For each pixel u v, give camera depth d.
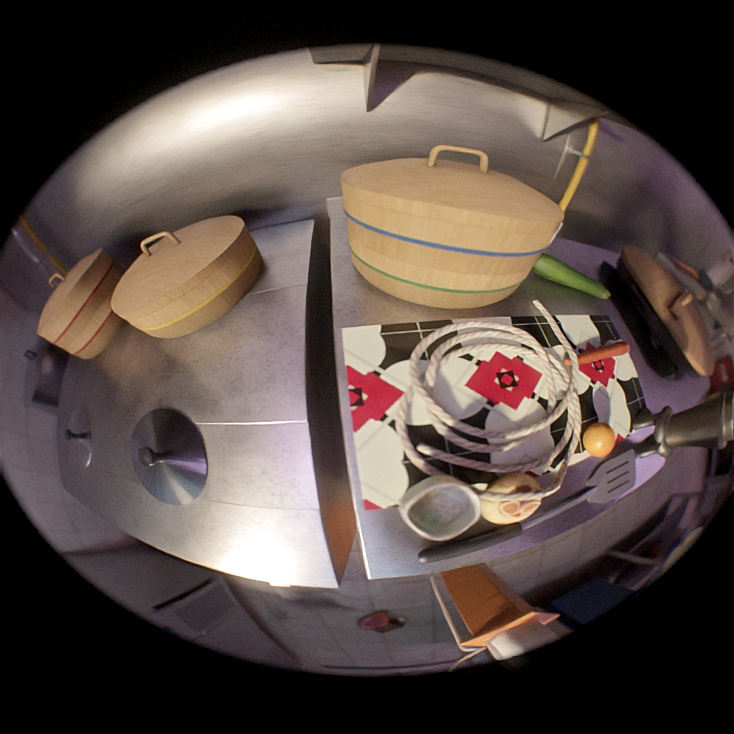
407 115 0.180
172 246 0.248
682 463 0.591
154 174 0.186
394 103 0.148
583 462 0.206
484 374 0.266
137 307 0.214
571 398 0.235
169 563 0.444
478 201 0.151
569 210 0.379
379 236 0.223
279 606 0.482
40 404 0.225
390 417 0.248
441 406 0.251
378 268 0.277
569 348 0.258
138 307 0.214
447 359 0.266
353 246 0.290
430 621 0.409
